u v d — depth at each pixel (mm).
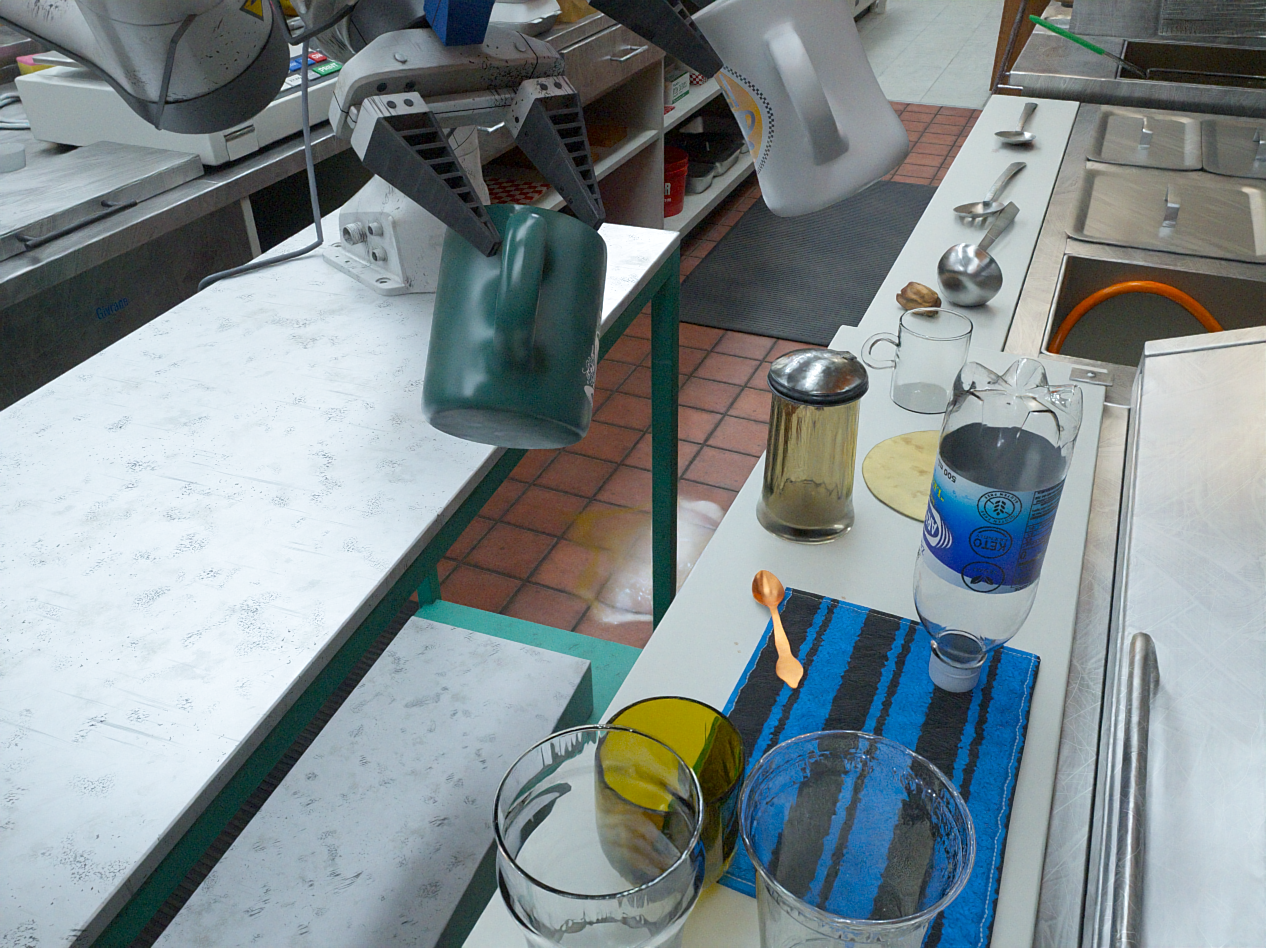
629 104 3160
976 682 672
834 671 689
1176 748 581
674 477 1481
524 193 2688
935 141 4670
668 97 3396
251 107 607
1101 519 855
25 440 912
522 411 477
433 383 489
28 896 540
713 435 2656
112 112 1657
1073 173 1657
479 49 507
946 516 590
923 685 677
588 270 505
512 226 445
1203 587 685
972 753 630
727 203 4058
